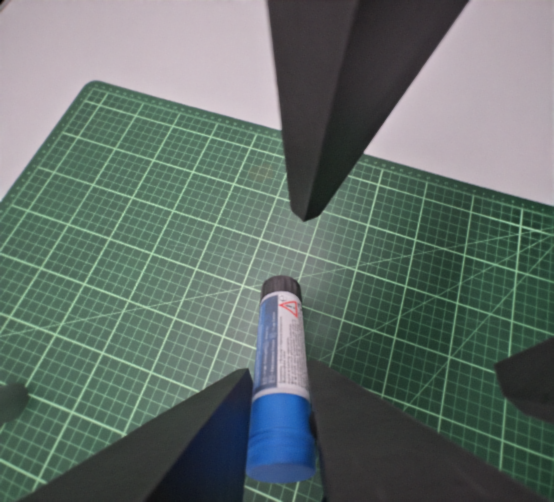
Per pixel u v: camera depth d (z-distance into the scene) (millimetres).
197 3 354
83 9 352
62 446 206
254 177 273
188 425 55
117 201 267
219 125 292
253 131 289
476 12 343
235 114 300
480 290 237
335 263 246
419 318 231
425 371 218
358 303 235
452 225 255
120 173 276
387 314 232
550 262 244
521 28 334
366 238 252
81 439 207
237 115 299
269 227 257
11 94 311
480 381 216
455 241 251
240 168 276
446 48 325
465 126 292
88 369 222
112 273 245
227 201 265
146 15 348
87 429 209
